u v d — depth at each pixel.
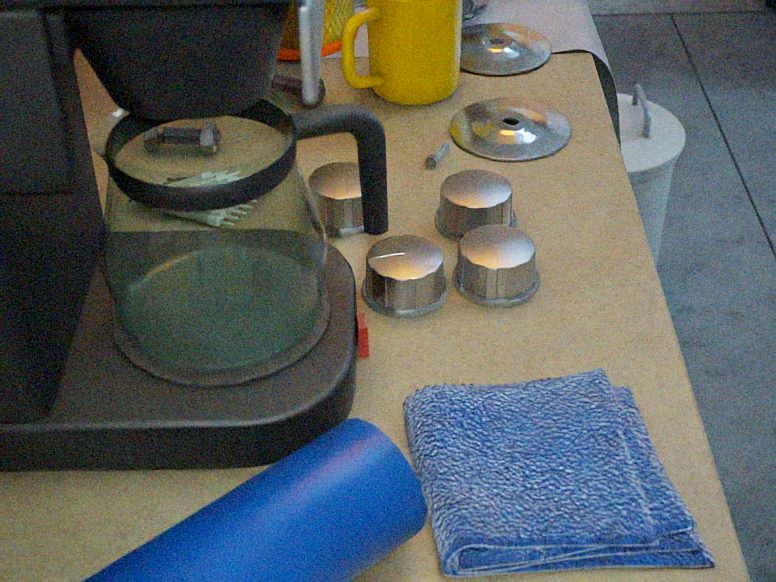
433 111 1.026
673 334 0.794
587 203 0.914
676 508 0.661
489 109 1.018
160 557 0.565
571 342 0.789
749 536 1.822
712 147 2.689
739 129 2.747
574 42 1.113
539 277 0.837
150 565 0.561
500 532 0.643
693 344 2.169
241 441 0.686
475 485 0.671
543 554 0.638
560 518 0.652
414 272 0.801
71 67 0.736
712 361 2.132
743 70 2.965
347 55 0.989
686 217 2.479
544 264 0.855
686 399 0.745
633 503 0.660
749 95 2.868
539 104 1.026
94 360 0.722
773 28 3.140
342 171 0.897
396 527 0.616
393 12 0.983
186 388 0.701
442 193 0.876
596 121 1.008
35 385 0.664
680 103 2.845
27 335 0.645
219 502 0.598
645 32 3.135
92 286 0.779
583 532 0.644
